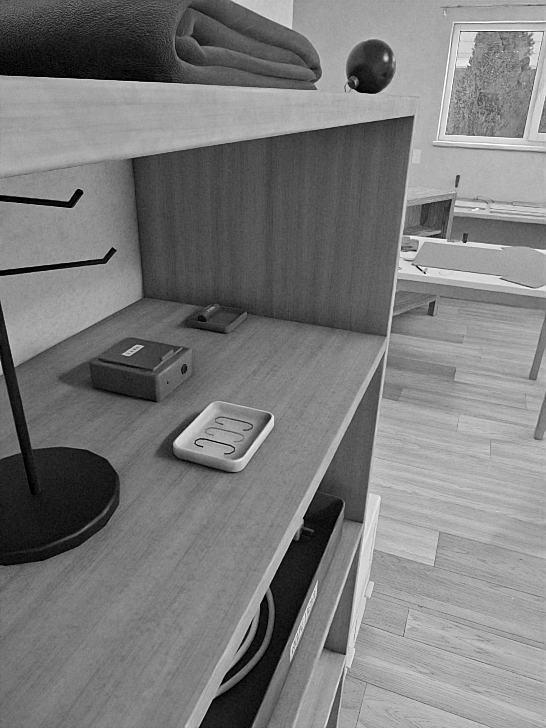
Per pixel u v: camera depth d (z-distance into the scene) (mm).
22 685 301
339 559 836
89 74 286
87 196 717
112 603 352
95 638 329
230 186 749
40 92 119
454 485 2352
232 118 207
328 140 676
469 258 2797
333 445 523
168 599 356
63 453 477
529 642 1671
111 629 335
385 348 756
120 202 784
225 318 798
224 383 623
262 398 594
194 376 637
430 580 1885
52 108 123
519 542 2054
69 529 394
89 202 723
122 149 149
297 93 266
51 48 277
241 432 529
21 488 434
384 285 727
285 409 574
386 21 4352
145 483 461
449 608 1781
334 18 4479
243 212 758
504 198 4569
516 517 2177
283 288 784
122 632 333
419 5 4225
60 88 124
